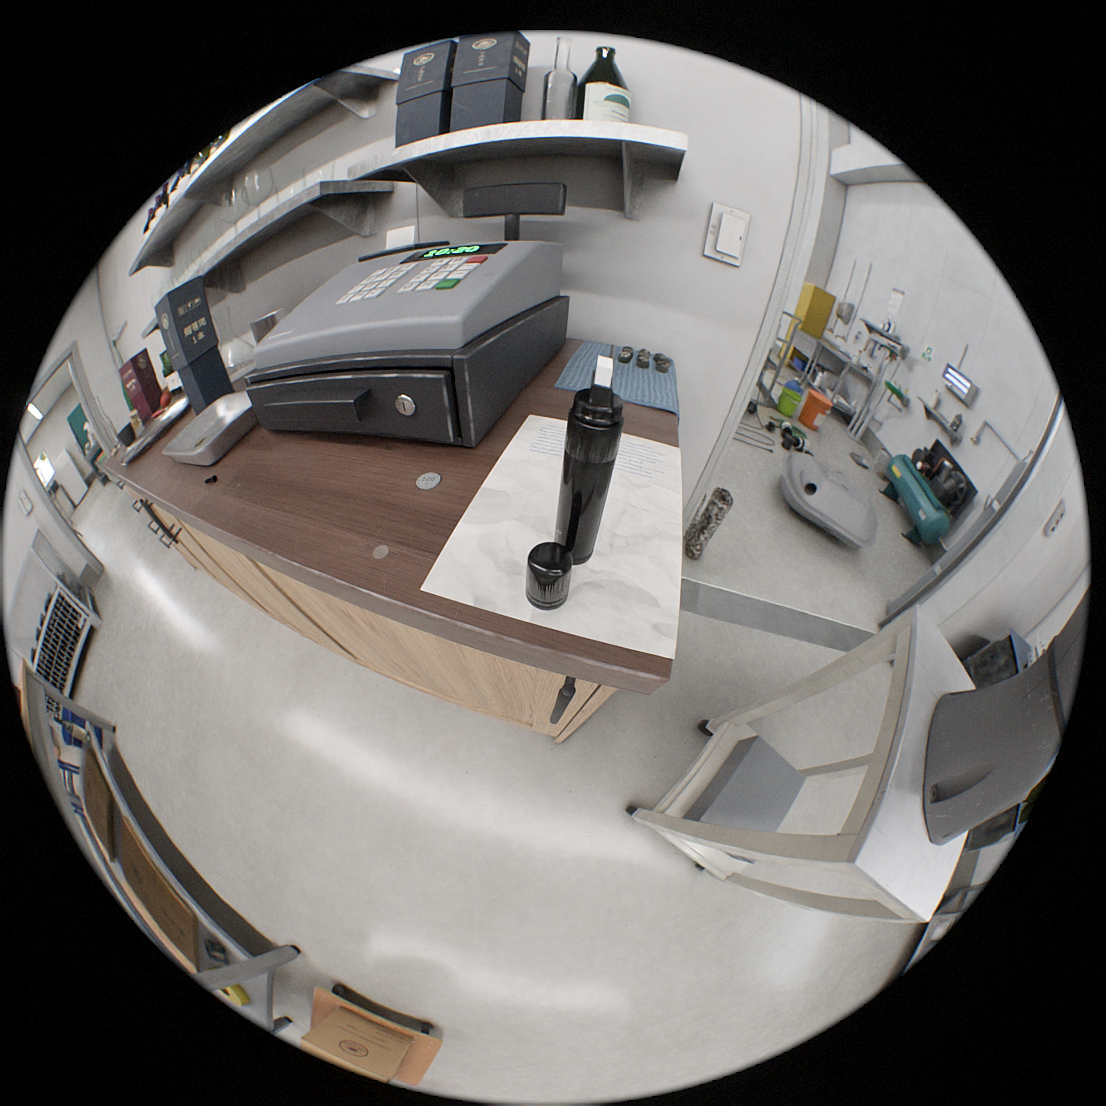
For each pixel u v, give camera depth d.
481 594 0.223
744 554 1.488
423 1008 0.296
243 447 0.341
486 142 0.163
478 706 0.816
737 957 0.426
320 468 0.301
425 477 0.289
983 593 0.529
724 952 0.459
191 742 0.739
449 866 0.714
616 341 0.584
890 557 1.591
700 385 0.604
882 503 1.998
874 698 1.016
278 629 1.125
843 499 1.343
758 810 0.582
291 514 0.261
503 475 0.296
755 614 1.290
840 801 0.763
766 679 1.114
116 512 1.558
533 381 0.424
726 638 1.221
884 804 0.152
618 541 0.256
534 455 0.315
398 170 0.247
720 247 0.339
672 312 0.495
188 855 0.395
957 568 0.699
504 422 0.352
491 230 0.422
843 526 1.370
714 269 0.390
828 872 0.574
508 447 0.322
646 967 0.471
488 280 0.243
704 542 1.351
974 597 0.572
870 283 1.757
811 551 1.541
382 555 0.238
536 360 0.407
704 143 0.158
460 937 0.552
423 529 0.255
